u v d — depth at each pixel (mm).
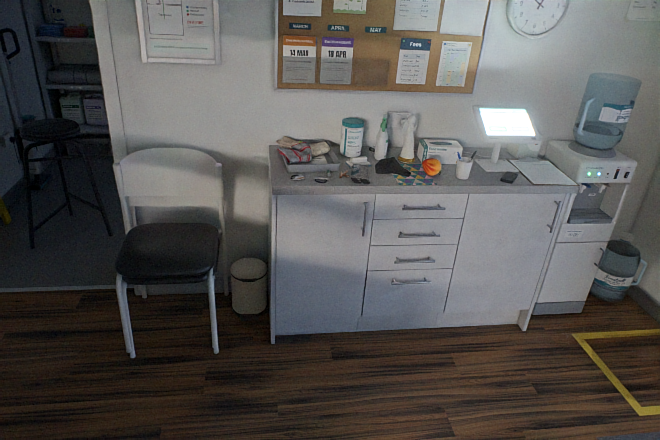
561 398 2296
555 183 2247
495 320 2727
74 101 4348
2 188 3498
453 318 2675
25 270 2911
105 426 2011
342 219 2204
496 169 2344
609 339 2690
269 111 2389
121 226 3430
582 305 2830
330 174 2155
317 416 2120
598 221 2545
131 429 2006
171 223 2408
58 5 4121
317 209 2162
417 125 2533
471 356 2505
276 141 2345
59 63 4413
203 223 2434
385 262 2351
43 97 4148
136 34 2145
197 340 2483
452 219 2288
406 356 2476
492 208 2290
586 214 2577
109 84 2216
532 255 2459
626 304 2988
